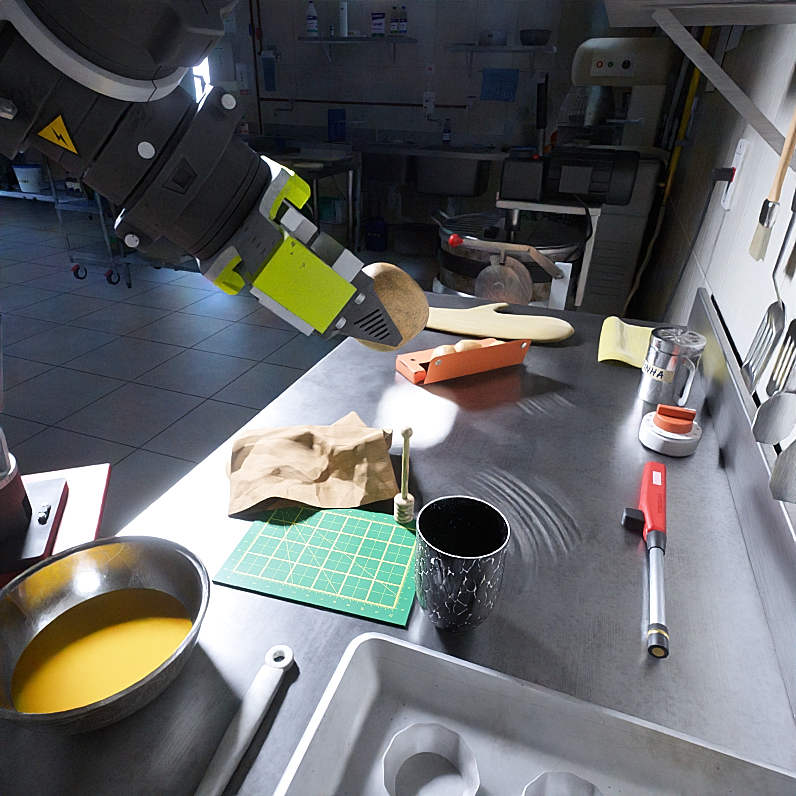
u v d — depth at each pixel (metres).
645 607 0.499
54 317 3.483
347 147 4.709
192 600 0.462
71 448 2.243
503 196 1.594
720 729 0.405
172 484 2.056
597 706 0.380
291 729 0.396
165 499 0.611
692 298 1.275
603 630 0.476
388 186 5.341
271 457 0.636
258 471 0.621
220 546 0.551
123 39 0.177
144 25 0.169
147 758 0.377
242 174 0.243
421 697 0.413
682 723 0.408
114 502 1.960
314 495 0.609
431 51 4.723
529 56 4.505
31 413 2.471
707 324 0.941
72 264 4.505
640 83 2.505
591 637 0.470
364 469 0.614
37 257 4.650
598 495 0.638
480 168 4.493
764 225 0.668
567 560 0.547
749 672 0.446
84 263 4.080
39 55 0.194
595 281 2.300
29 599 0.441
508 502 0.622
